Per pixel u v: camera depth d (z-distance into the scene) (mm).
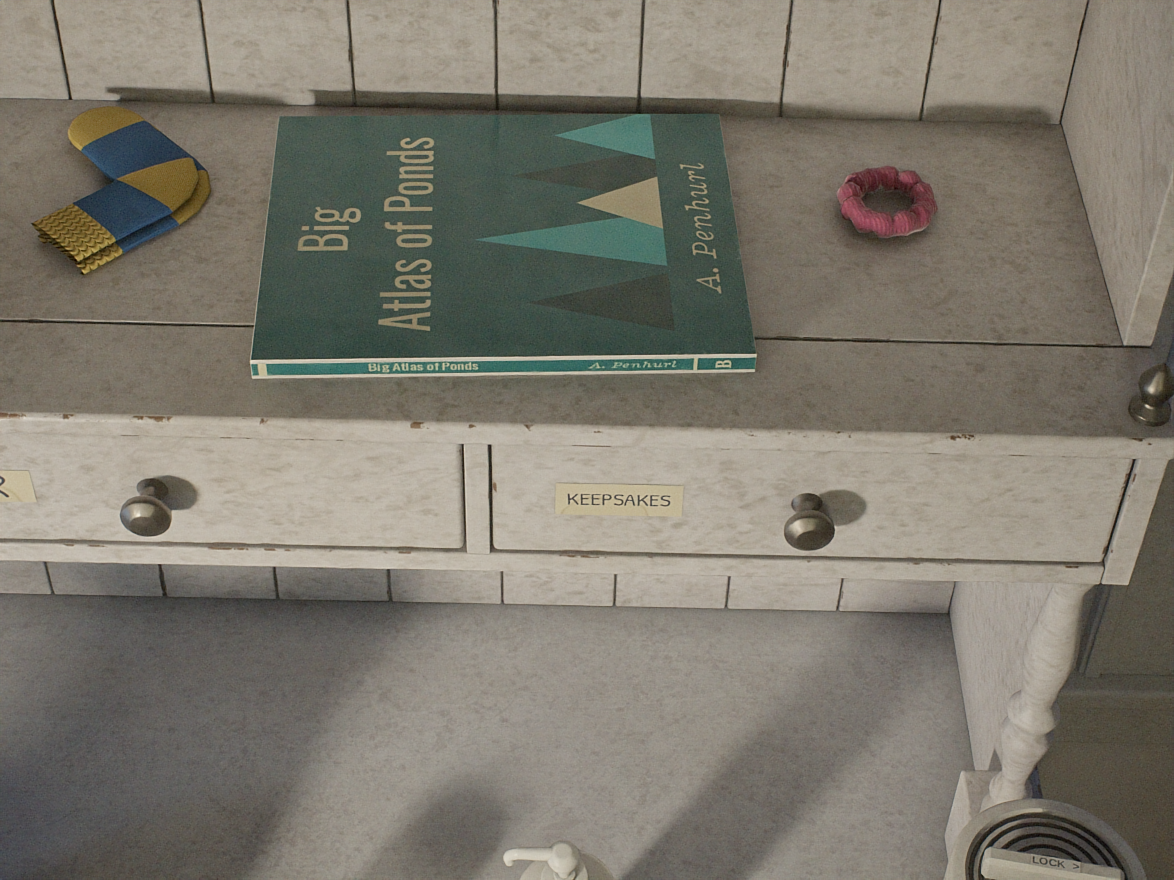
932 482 1139
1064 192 1265
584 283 1167
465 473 1135
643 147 1265
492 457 1130
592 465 1131
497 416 1104
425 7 1260
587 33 1273
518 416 1104
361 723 1571
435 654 1624
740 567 1190
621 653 1629
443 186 1230
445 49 1282
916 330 1165
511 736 1566
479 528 1167
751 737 1571
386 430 1100
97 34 1276
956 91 1302
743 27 1269
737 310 1153
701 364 1129
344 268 1171
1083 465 1129
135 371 1123
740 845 1498
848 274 1201
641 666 1620
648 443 1106
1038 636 1269
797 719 1585
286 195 1220
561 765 1547
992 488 1142
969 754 1565
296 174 1235
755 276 1197
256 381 1119
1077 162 1276
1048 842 1222
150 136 1262
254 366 1114
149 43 1280
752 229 1230
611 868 1481
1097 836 1225
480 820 1508
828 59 1286
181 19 1267
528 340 1129
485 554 1184
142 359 1130
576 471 1135
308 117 1279
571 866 1249
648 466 1131
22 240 1204
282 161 1244
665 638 1642
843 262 1209
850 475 1136
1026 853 1193
